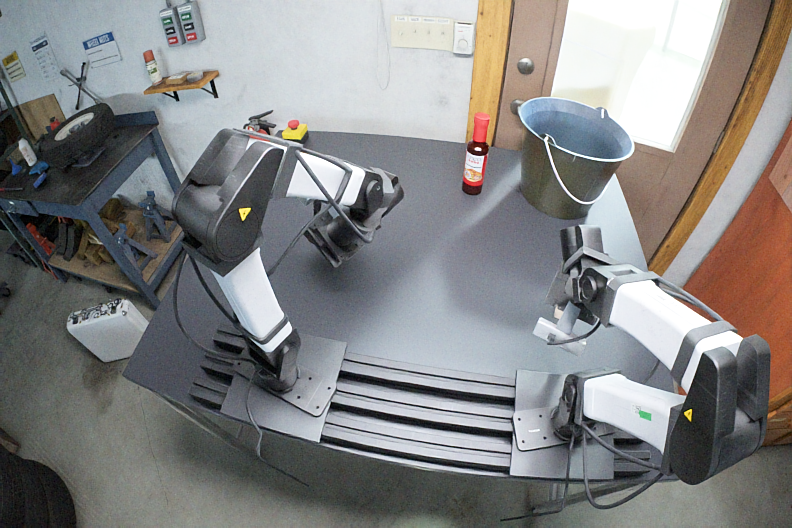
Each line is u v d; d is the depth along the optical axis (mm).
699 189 1161
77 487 1193
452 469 577
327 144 1222
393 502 1267
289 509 1247
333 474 1345
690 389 241
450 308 791
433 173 1095
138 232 1957
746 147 957
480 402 654
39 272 2103
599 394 426
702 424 220
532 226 942
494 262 868
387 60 1177
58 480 1134
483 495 1263
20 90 1502
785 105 756
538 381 626
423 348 733
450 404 616
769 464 1057
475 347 729
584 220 954
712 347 235
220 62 1284
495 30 992
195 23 1116
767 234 947
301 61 1237
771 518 870
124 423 1441
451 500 1260
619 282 385
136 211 2089
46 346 1695
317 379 638
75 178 1290
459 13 994
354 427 596
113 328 1466
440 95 1238
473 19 998
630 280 384
